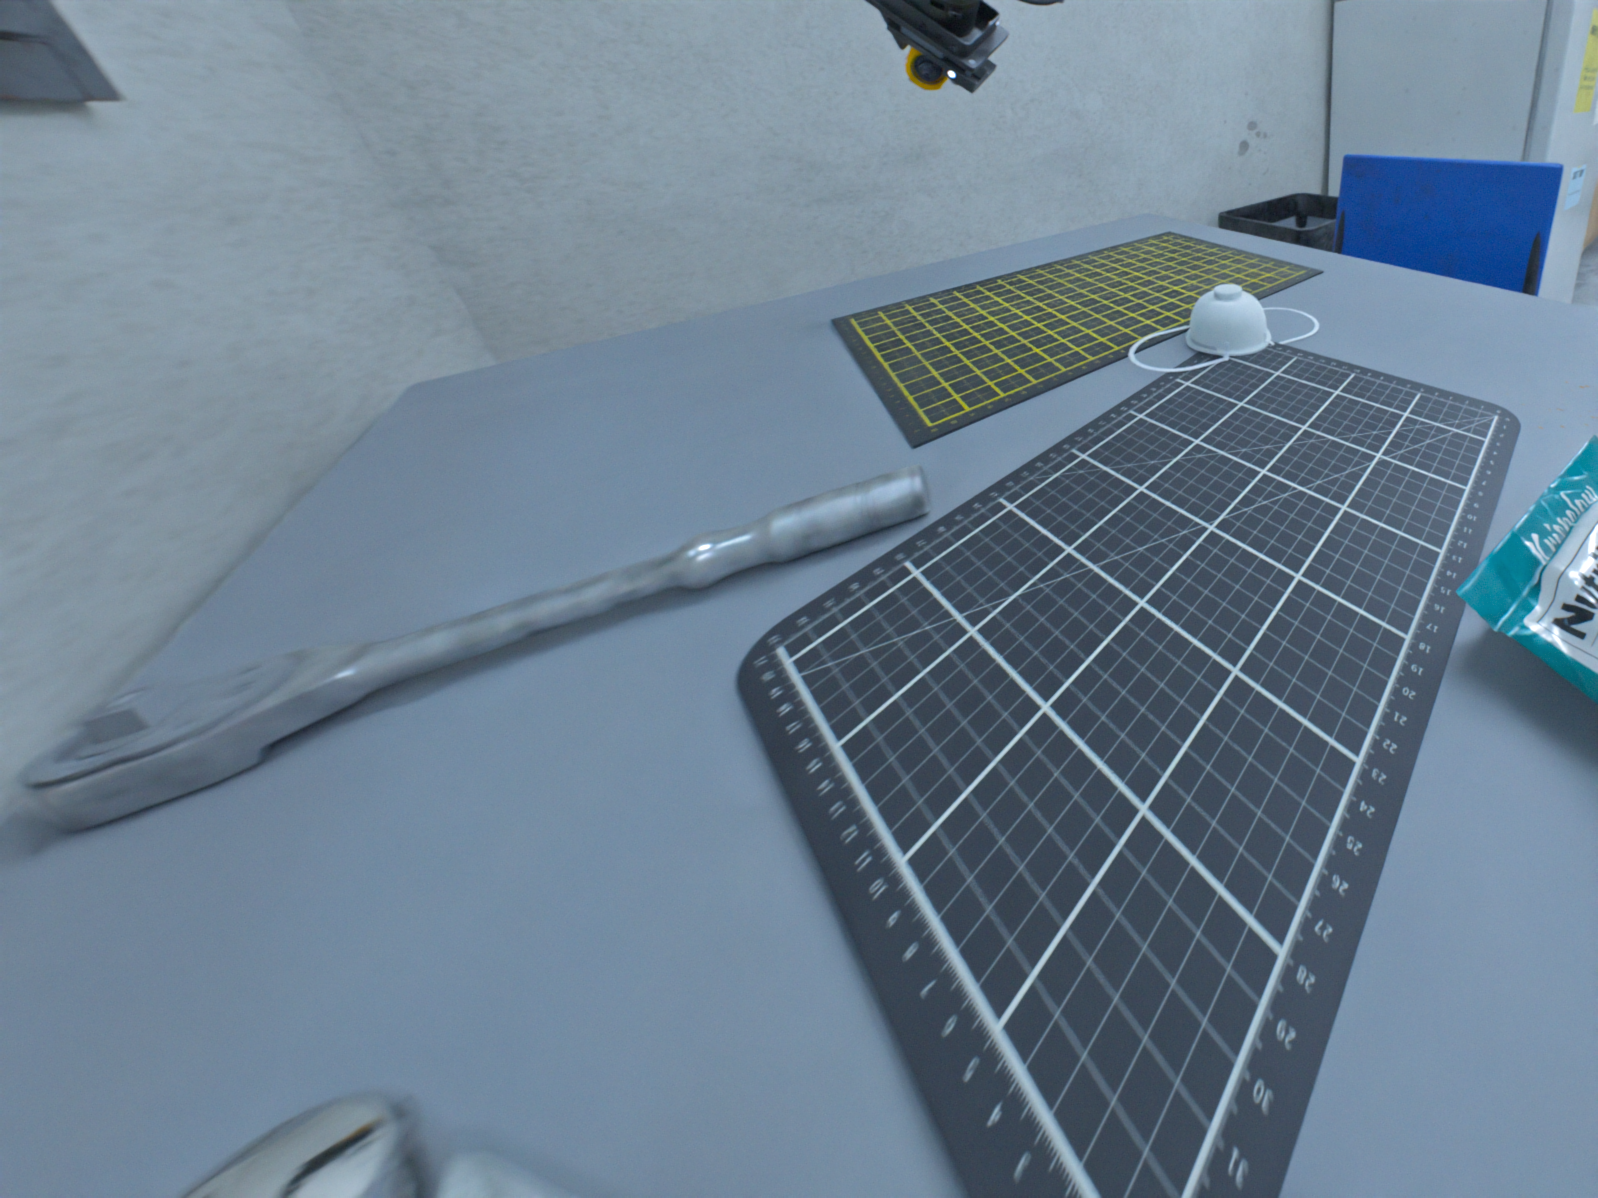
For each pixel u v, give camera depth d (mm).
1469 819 160
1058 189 1161
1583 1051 121
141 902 154
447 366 561
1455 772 171
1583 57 1387
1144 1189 106
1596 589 192
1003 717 188
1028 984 131
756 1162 112
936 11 468
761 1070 123
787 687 200
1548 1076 118
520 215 653
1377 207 1065
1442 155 1551
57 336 257
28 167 271
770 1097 120
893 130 915
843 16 833
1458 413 349
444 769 182
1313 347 451
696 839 162
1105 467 312
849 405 392
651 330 540
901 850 156
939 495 299
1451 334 465
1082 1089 117
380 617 239
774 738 184
